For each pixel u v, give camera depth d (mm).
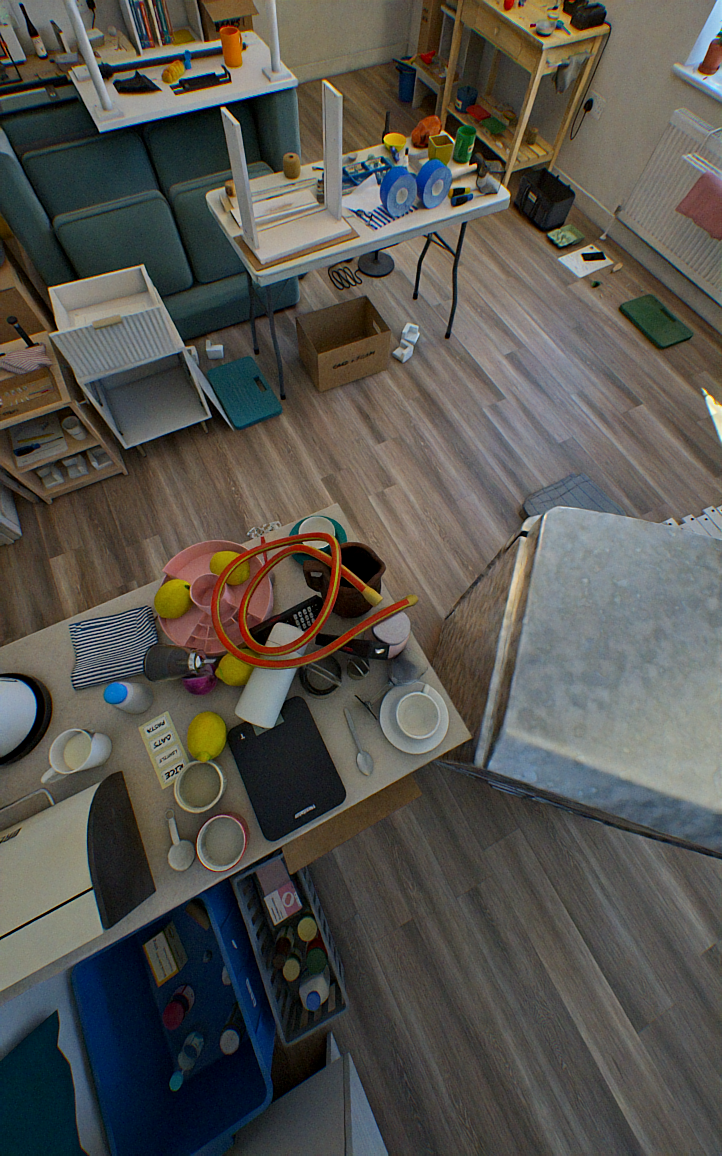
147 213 2033
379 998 1415
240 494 2124
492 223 2944
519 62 2532
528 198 2882
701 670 856
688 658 865
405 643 856
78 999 1153
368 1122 1136
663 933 1487
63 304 1744
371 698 889
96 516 2071
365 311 2383
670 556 948
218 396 2319
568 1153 1286
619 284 2725
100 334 1563
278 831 783
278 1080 1339
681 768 789
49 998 1106
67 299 1734
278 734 845
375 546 2026
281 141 2061
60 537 2027
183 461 2194
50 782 779
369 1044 1372
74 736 810
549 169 3018
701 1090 1340
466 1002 1413
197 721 807
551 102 2892
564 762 803
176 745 850
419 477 2172
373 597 761
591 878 1544
